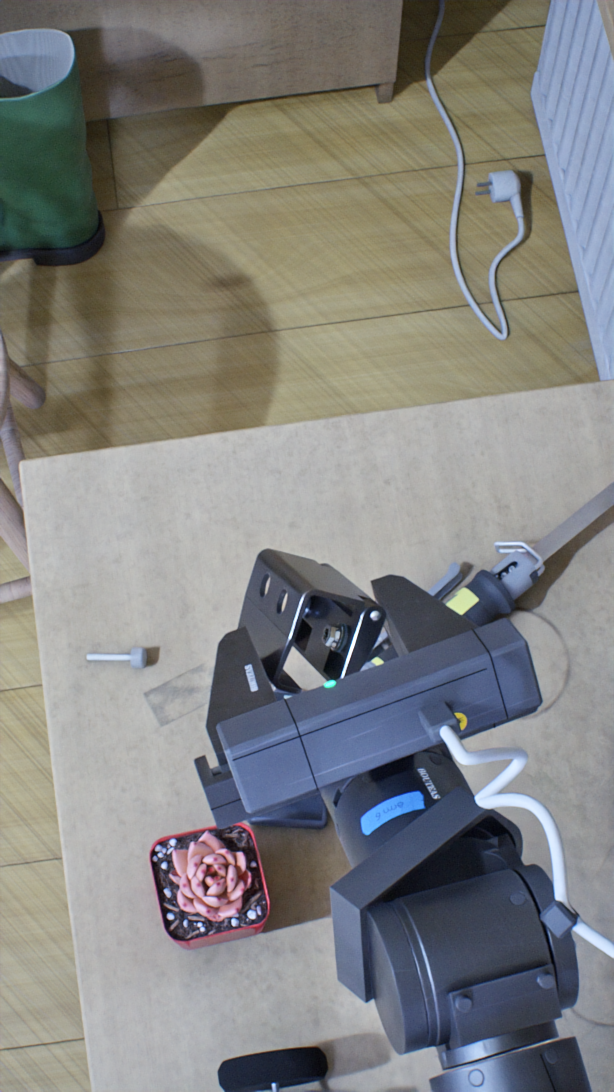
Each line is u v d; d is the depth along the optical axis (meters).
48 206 2.068
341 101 2.276
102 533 1.217
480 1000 0.661
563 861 0.677
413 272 2.191
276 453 1.237
